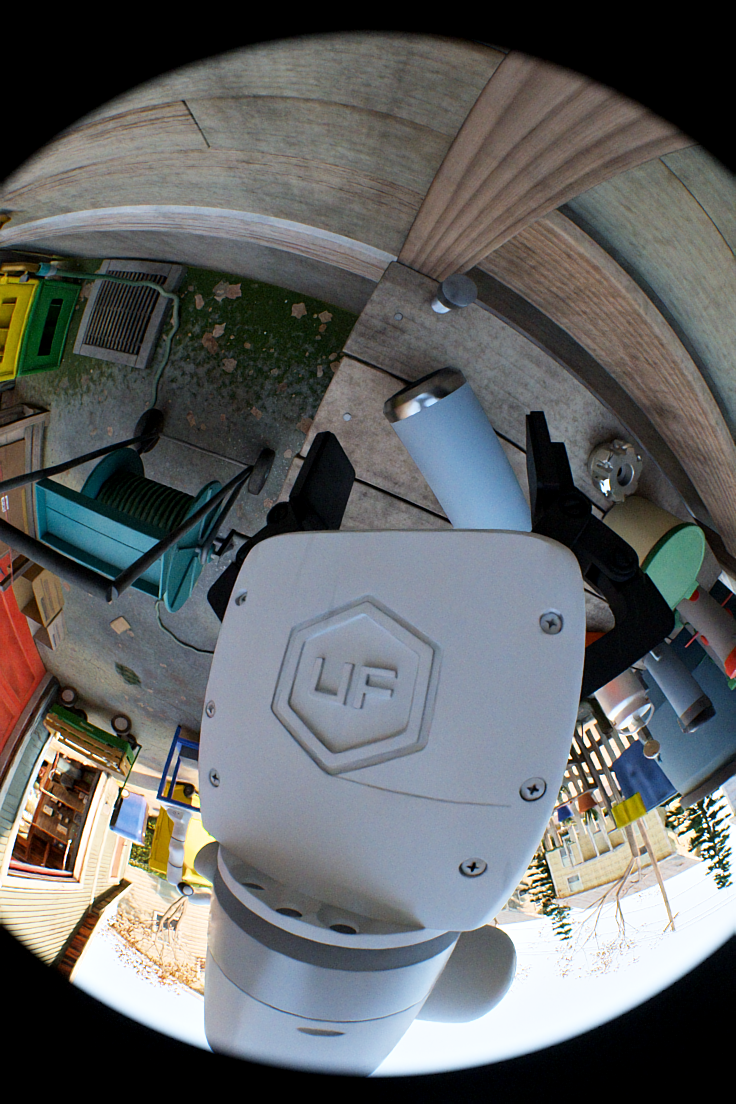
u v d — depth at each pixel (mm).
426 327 265
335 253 412
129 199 204
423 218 137
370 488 351
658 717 581
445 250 174
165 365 904
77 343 729
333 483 142
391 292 245
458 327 265
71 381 838
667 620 64
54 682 1777
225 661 83
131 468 803
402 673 65
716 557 477
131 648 1611
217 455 1022
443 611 68
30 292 384
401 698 63
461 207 109
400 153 128
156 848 2050
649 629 66
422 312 257
